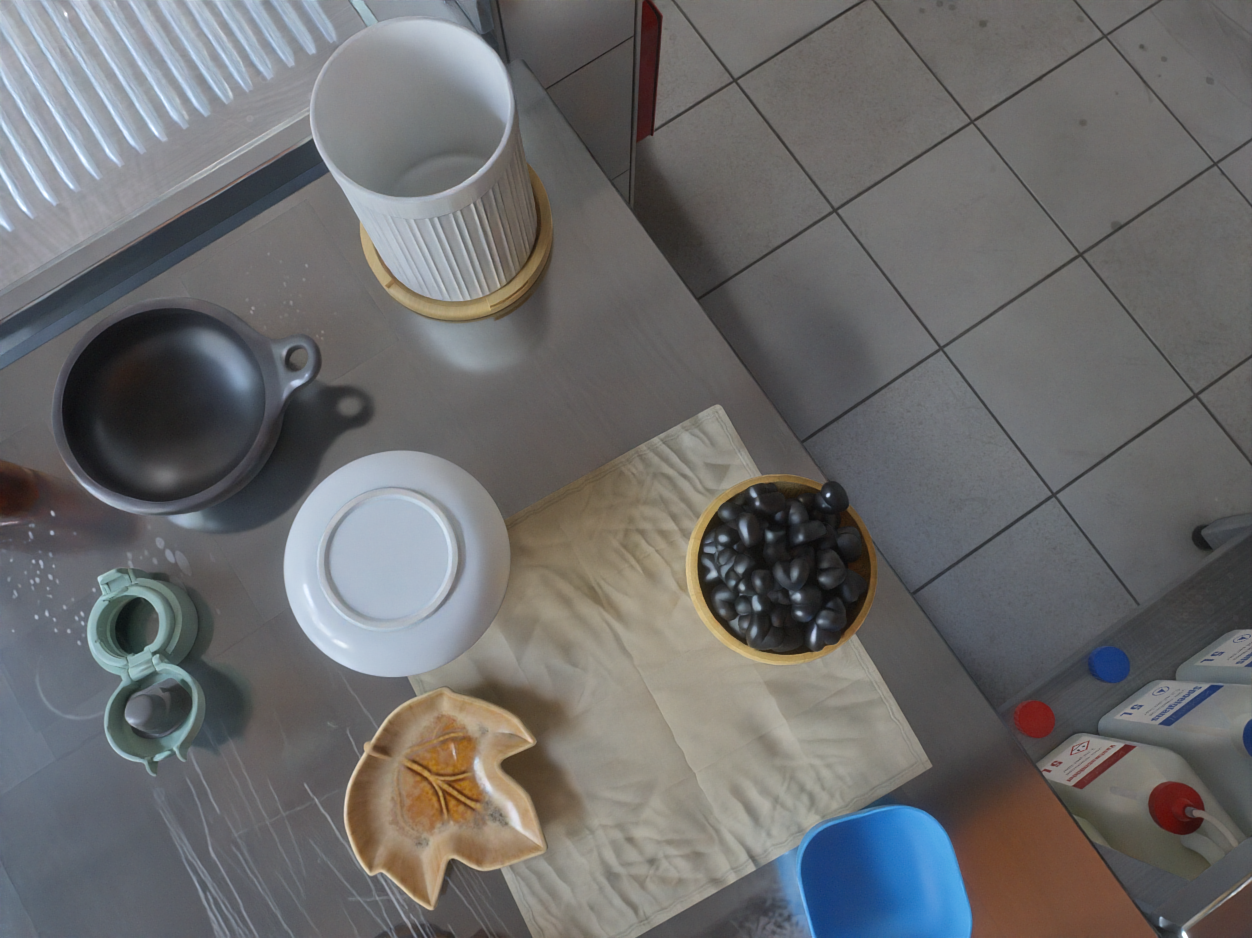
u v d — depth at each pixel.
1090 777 1.128
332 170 0.545
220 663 0.659
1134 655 1.308
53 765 0.647
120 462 0.663
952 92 1.689
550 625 0.660
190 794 0.643
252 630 0.663
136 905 0.630
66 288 0.701
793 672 0.653
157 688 0.612
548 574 0.667
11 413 0.694
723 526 0.580
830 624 0.561
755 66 1.704
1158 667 1.305
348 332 0.703
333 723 0.650
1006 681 1.498
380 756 0.631
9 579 0.671
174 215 0.706
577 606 0.662
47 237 0.711
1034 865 0.629
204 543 0.674
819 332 1.608
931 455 1.566
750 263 1.633
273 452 0.686
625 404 0.691
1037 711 1.279
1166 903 0.656
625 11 0.836
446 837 0.623
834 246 1.637
